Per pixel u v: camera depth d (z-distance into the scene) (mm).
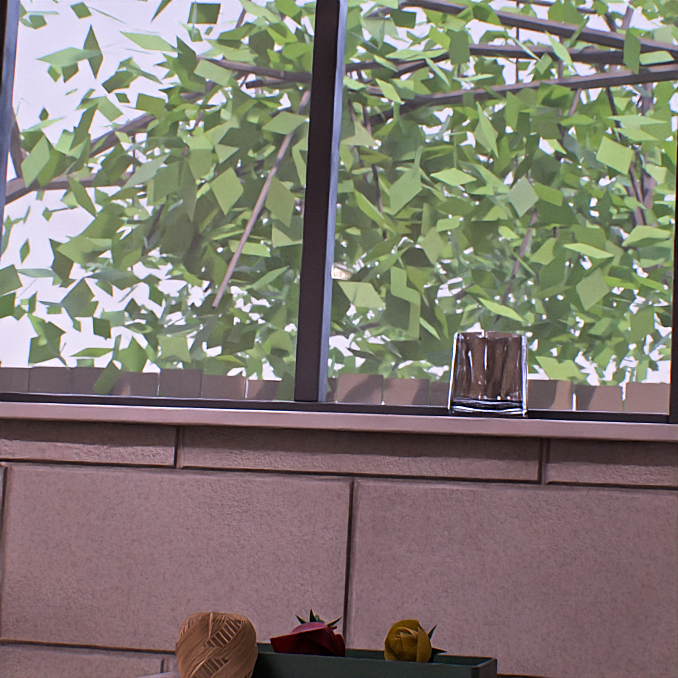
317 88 2015
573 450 1781
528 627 1768
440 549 1800
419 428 1802
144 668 1860
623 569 1753
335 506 1833
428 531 1806
